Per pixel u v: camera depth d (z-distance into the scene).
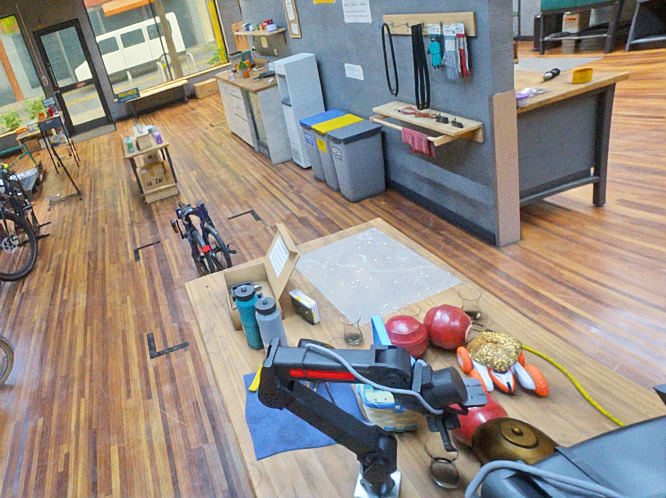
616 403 1.109
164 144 5.244
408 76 3.407
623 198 3.143
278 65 4.844
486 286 2.728
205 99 10.157
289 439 1.220
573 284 2.565
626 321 2.312
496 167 2.817
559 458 0.630
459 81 2.900
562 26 6.422
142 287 3.812
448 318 1.288
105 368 3.035
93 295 3.918
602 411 1.090
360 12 3.750
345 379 0.915
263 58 6.480
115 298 3.776
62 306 3.898
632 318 2.323
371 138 3.930
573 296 2.492
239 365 1.517
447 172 3.318
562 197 3.307
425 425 1.145
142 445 2.401
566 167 3.015
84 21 9.934
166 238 4.504
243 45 10.570
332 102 4.797
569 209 3.164
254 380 1.434
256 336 1.538
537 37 6.555
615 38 5.640
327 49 4.529
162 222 4.873
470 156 3.023
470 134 2.902
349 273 1.792
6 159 10.292
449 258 3.060
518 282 2.681
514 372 1.174
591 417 1.087
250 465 1.185
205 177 5.739
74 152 8.149
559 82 2.949
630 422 1.077
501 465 0.637
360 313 1.578
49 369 3.186
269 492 1.105
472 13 2.590
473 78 2.772
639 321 2.305
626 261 2.645
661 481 0.601
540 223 3.110
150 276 3.935
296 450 1.187
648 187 3.200
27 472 2.434
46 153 9.688
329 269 1.851
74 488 2.269
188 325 3.196
